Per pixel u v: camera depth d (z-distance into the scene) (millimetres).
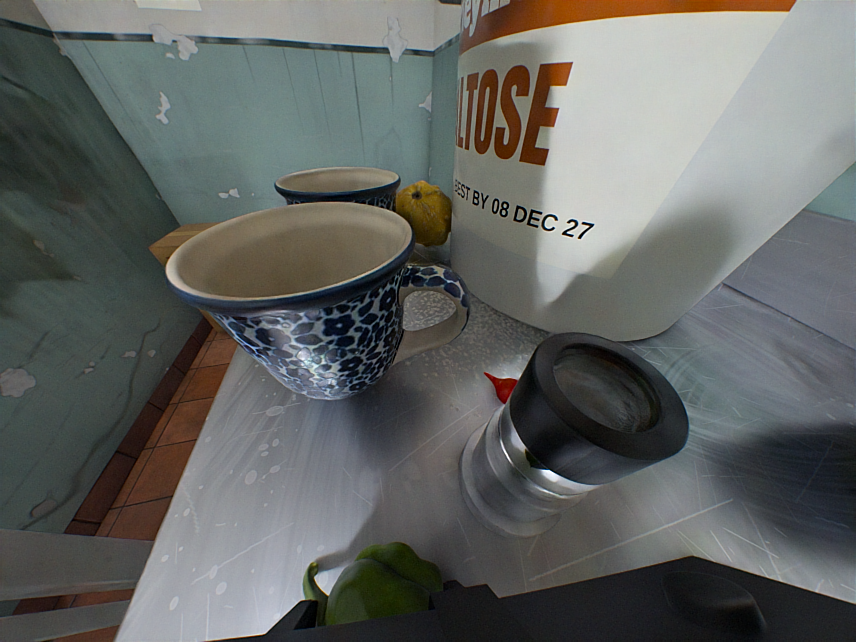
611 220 114
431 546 88
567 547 88
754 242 117
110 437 778
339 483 103
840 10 59
